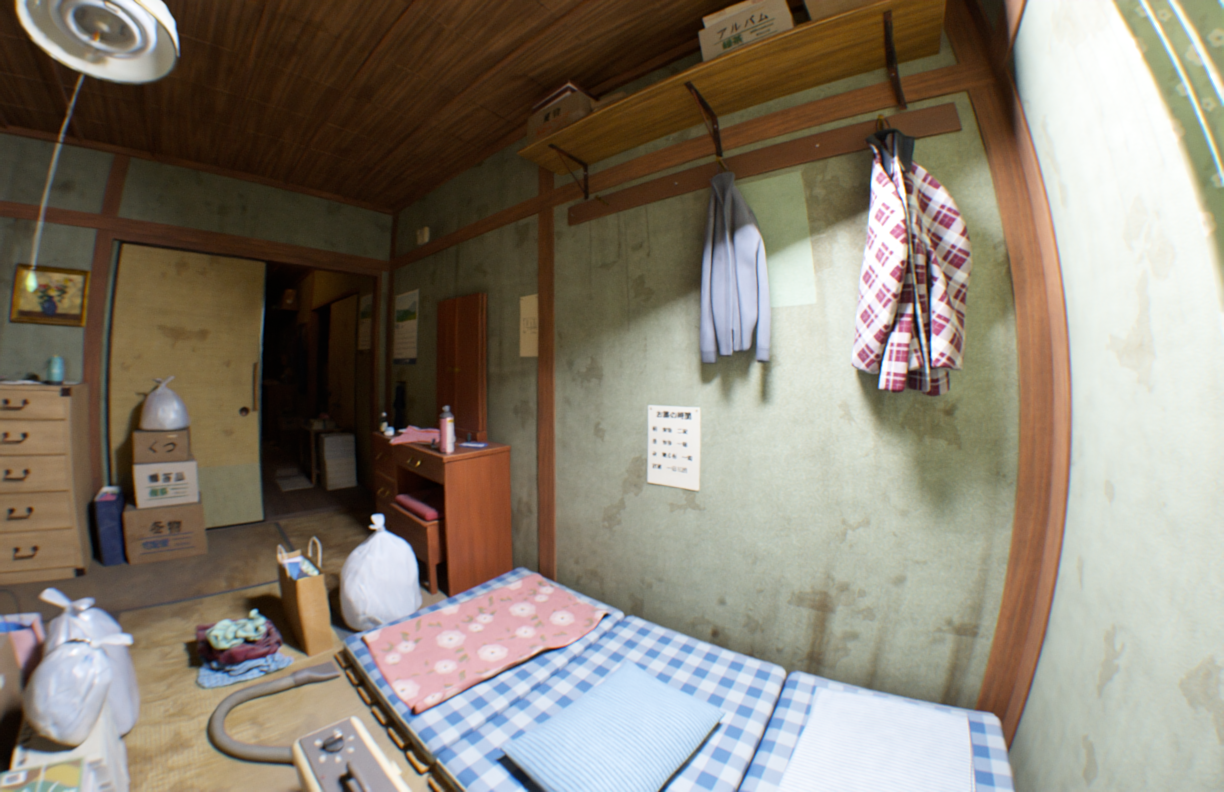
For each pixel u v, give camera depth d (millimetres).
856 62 949
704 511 1300
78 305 1531
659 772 639
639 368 1525
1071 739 307
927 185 809
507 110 1896
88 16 585
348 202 2840
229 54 1253
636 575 1457
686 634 1285
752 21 989
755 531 1172
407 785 694
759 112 1233
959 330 759
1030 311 696
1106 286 437
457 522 1706
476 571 1754
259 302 2370
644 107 1306
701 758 710
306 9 1129
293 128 1865
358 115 1835
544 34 1356
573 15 1260
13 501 1001
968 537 757
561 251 1839
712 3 1184
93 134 1485
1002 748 469
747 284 1183
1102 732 243
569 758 676
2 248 1210
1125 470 370
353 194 2787
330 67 1457
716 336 1287
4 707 374
